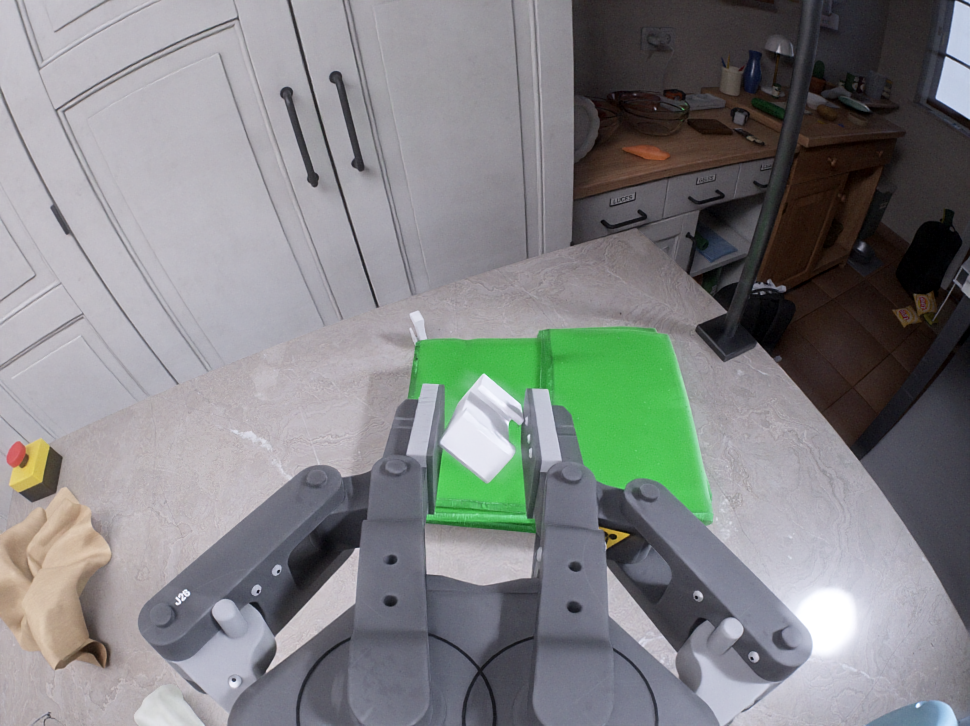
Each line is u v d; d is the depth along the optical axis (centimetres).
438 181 66.7
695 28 118.9
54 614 28.3
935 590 27.4
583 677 5.6
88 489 46.4
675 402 39.8
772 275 157.0
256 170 53.6
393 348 57.2
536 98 62.5
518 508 35.4
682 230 113.2
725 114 121.2
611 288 60.6
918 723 9.1
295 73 46.6
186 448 49.8
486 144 65.2
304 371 56.2
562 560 7.9
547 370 43.5
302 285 69.4
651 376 41.8
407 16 47.0
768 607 7.1
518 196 74.4
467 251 78.4
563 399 41.1
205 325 65.8
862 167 133.2
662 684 6.1
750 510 38.4
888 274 187.0
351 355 57.1
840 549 33.7
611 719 5.7
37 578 29.6
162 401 55.5
